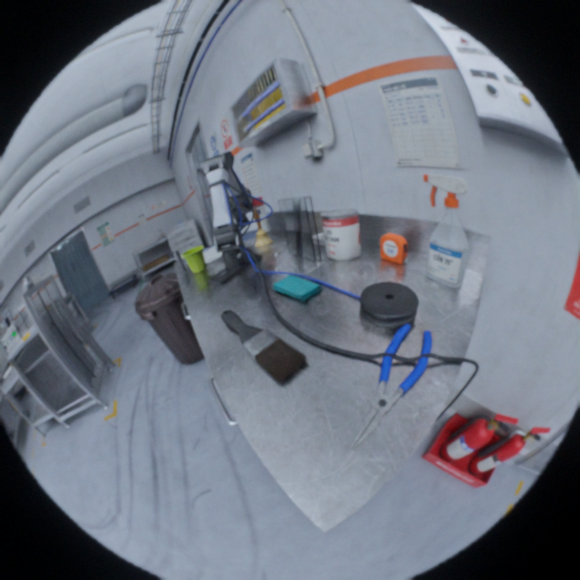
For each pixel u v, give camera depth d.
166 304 1.180
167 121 2.626
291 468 0.139
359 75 0.319
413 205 0.480
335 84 0.402
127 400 1.155
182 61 0.958
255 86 0.548
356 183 0.613
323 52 0.312
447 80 0.140
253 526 0.407
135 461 0.669
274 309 0.379
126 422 0.953
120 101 0.983
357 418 0.173
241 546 0.282
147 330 2.123
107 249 3.762
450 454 0.418
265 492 0.592
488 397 0.393
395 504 0.382
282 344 0.284
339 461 0.136
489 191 0.253
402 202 0.507
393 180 0.492
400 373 0.205
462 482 0.290
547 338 0.159
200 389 1.252
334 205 0.754
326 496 0.105
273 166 0.934
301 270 0.522
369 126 0.438
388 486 0.486
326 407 0.195
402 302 0.281
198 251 0.673
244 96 0.627
